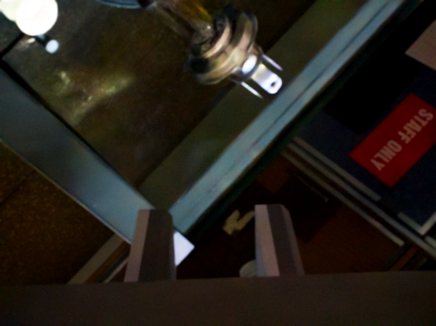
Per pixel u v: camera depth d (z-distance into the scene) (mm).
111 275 1818
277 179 1756
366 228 1612
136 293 156
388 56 1739
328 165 1670
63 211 1766
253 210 1744
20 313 151
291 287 156
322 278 158
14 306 153
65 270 1864
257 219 212
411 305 149
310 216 1678
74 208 1781
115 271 1819
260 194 1756
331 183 1669
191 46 402
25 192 1674
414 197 1556
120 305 152
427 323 144
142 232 207
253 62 401
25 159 402
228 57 385
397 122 1650
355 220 1631
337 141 1690
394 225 1564
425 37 1721
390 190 1585
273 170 1772
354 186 1634
